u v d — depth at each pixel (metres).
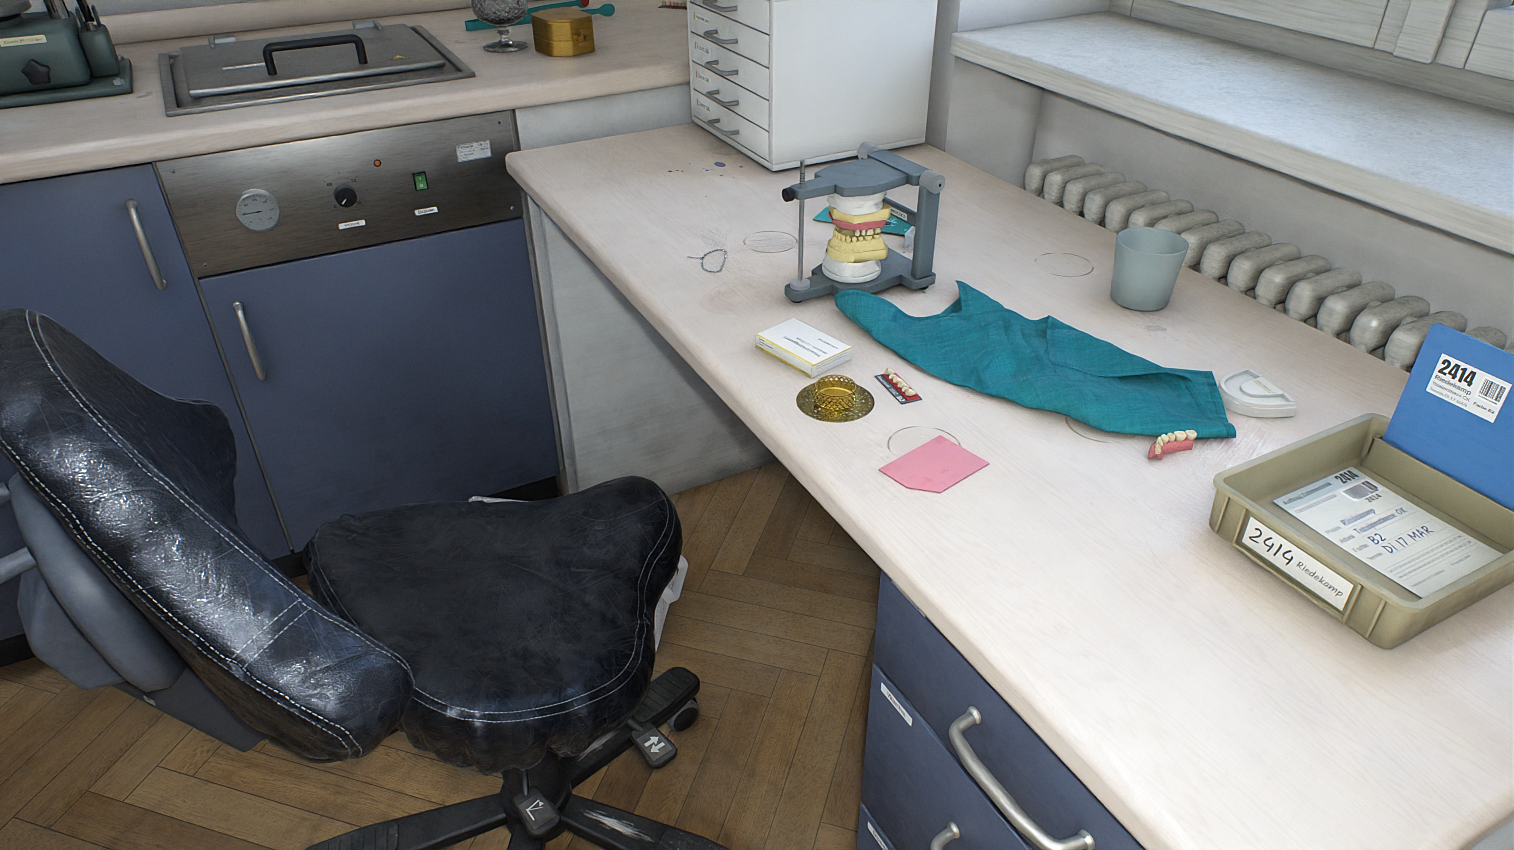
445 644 1.044
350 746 0.767
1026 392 0.987
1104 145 1.624
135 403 0.866
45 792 1.560
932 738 0.886
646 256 1.299
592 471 2.044
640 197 1.472
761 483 2.212
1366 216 1.272
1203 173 1.471
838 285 1.184
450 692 0.978
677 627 1.848
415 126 1.588
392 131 1.575
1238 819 0.609
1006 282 1.229
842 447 0.938
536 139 1.691
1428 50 1.230
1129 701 0.685
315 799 1.547
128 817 1.522
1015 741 0.764
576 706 1.028
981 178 1.531
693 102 1.735
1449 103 1.231
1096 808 0.694
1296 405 0.994
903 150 1.641
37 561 0.770
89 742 1.639
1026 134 1.745
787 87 1.482
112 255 1.477
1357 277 1.248
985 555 0.811
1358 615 0.729
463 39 1.877
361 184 1.593
